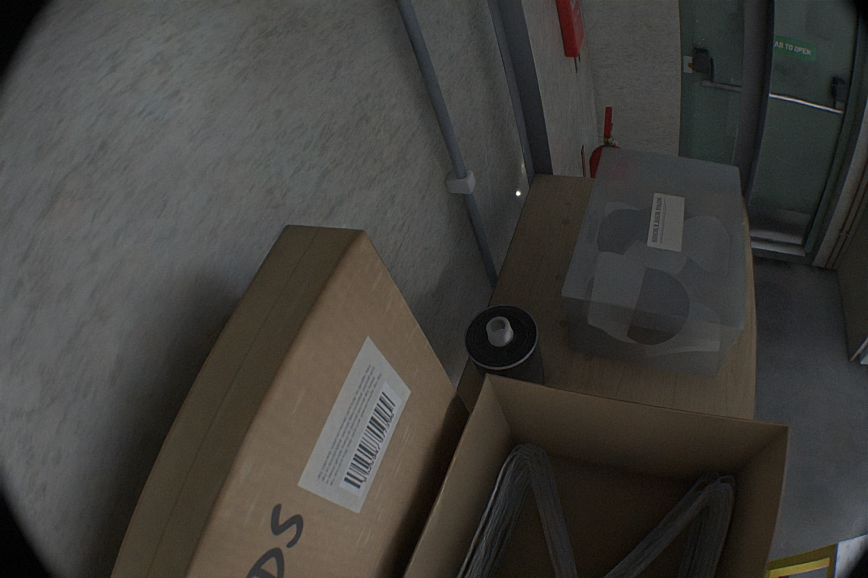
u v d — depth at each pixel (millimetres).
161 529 150
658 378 514
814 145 1468
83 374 182
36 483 141
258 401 181
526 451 399
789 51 1210
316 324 206
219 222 271
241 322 214
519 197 869
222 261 278
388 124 436
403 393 289
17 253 138
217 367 200
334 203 381
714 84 1443
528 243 705
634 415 327
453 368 672
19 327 141
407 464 306
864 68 996
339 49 347
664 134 1738
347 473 238
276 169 312
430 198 539
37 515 136
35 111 131
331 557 227
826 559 926
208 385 195
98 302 192
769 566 1020
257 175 296
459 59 558
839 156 1396
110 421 199
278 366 190
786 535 1176
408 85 457
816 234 1794
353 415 240
